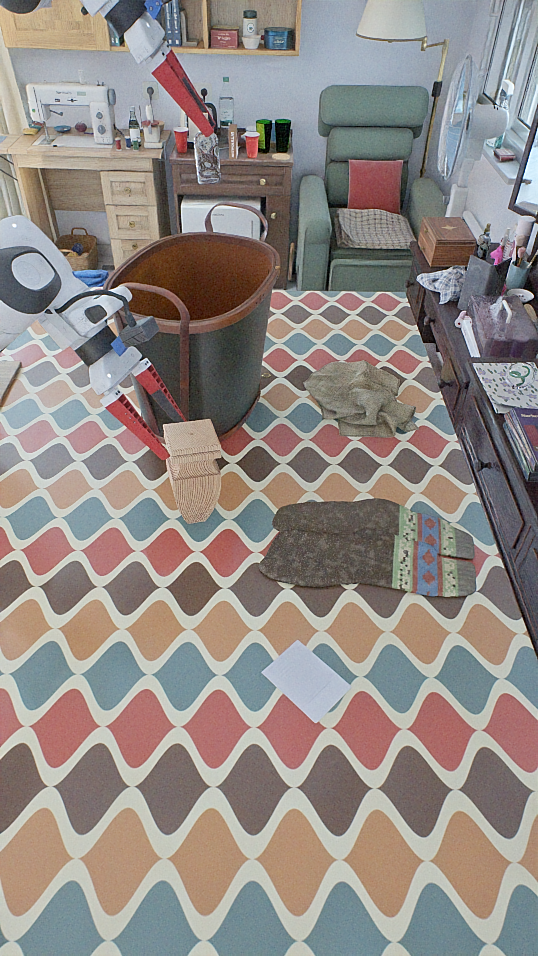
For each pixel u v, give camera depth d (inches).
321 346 62.35
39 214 144.06
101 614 38.59
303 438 51.58
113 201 135.31
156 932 26.90
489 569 41.71
